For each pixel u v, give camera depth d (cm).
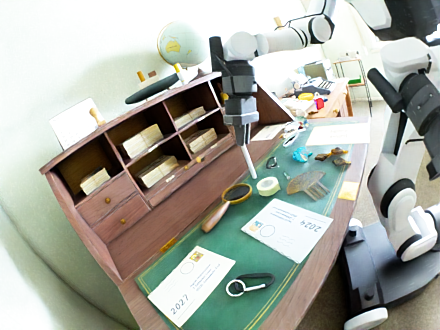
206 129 91.5
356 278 55.6
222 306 26.2
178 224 52.7
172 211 60.4
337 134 56.2
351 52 179.9
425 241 35.4
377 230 68.7
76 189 67.7
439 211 35.5
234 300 26.5
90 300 70.9
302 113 93.6
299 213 36.8
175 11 89.5
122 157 73.3
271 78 148.5
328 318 59.5
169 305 29.5
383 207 38.6
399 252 44.1
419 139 25.1
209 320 24.5
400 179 34.4
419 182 81.6
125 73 78.7
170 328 24.9
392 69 18.4
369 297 42.3
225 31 114.5
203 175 74.5
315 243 28.9
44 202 60.4
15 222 50.6
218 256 36.7
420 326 21.5
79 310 55.0
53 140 62.0
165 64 90.8
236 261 33.8
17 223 51.3
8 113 46.3
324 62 157.3
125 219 61.0
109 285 78.2
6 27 32.9
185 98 95.4
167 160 74.6
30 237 55.0
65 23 54.2
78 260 69.3
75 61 62.7
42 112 57.2
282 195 44.6
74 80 64.3
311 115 85.7
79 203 51.1
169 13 87.4
